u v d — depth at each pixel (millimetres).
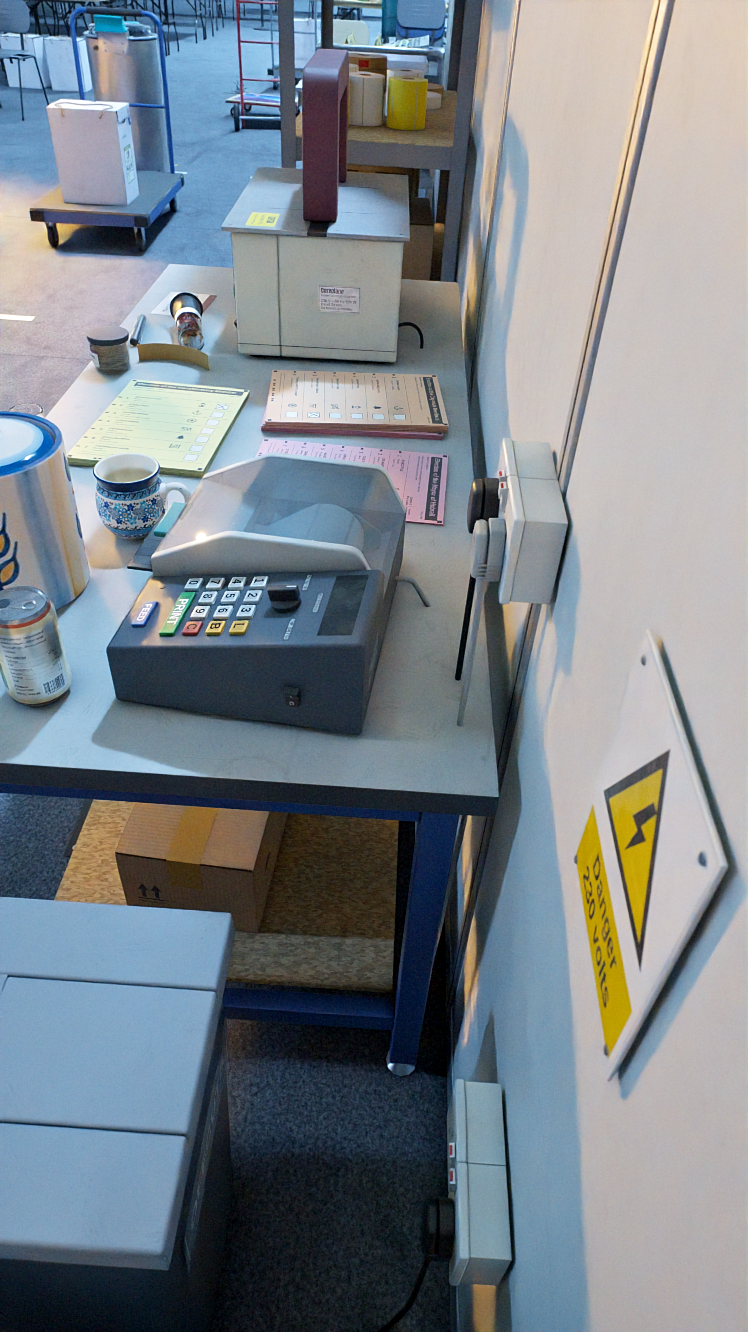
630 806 447
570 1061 566
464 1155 752
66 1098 674
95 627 966
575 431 673
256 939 1246
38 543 921
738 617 345
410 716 880
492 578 722
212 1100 823
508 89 1370
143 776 808
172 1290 764
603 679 548
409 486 1243
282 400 1408
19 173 5653
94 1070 691
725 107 399
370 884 1328
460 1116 777
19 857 1546
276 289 1505
